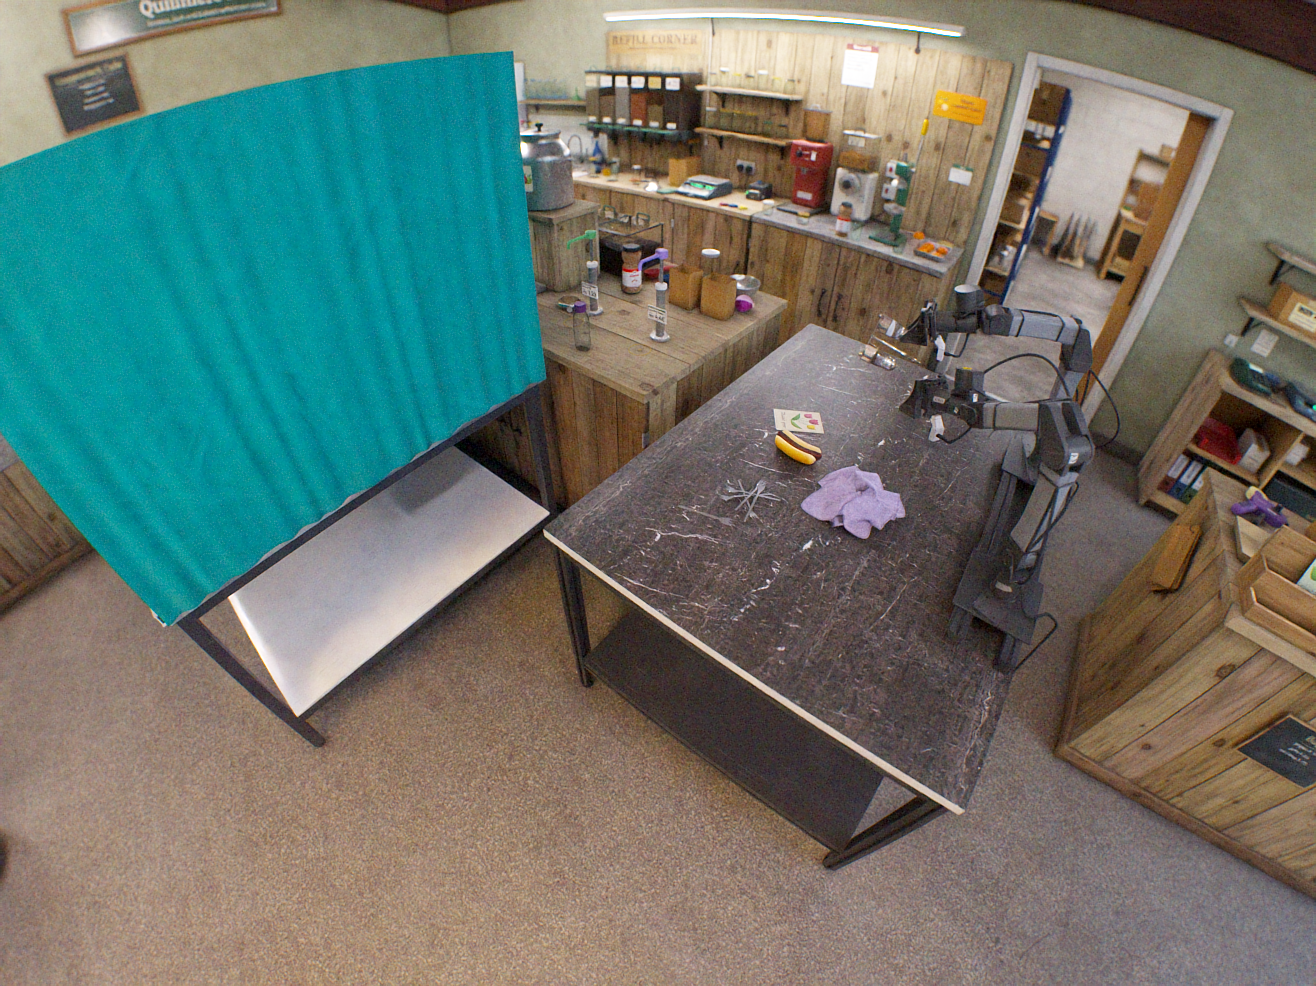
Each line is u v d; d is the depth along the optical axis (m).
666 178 3.874
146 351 0.777
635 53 3.538
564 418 1.971
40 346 0.612
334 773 1.515
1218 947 0.931
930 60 2.412
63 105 2.400
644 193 3.528
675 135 3.470
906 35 2.425
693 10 2.842
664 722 1.502
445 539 2.022
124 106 2.761
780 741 1.452
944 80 2.429
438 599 1.812
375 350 1.201
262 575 1.841
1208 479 1.322
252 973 1.011
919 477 1.423
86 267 0.631
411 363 1.315
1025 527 0.958
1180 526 1.396
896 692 0.954
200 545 1.006
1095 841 1.290
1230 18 1.330
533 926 1.228
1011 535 0.992
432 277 1.255
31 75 2.122
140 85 2.783
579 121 4.259
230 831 1.310
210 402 0.918
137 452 0.824
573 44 3.834
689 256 3.596
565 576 1.367
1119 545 2.274
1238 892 1.035
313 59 3.750
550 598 2.105
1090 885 1.189
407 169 1.061
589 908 1.275
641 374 1.679
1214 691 1.040
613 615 2.052
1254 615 0.895
